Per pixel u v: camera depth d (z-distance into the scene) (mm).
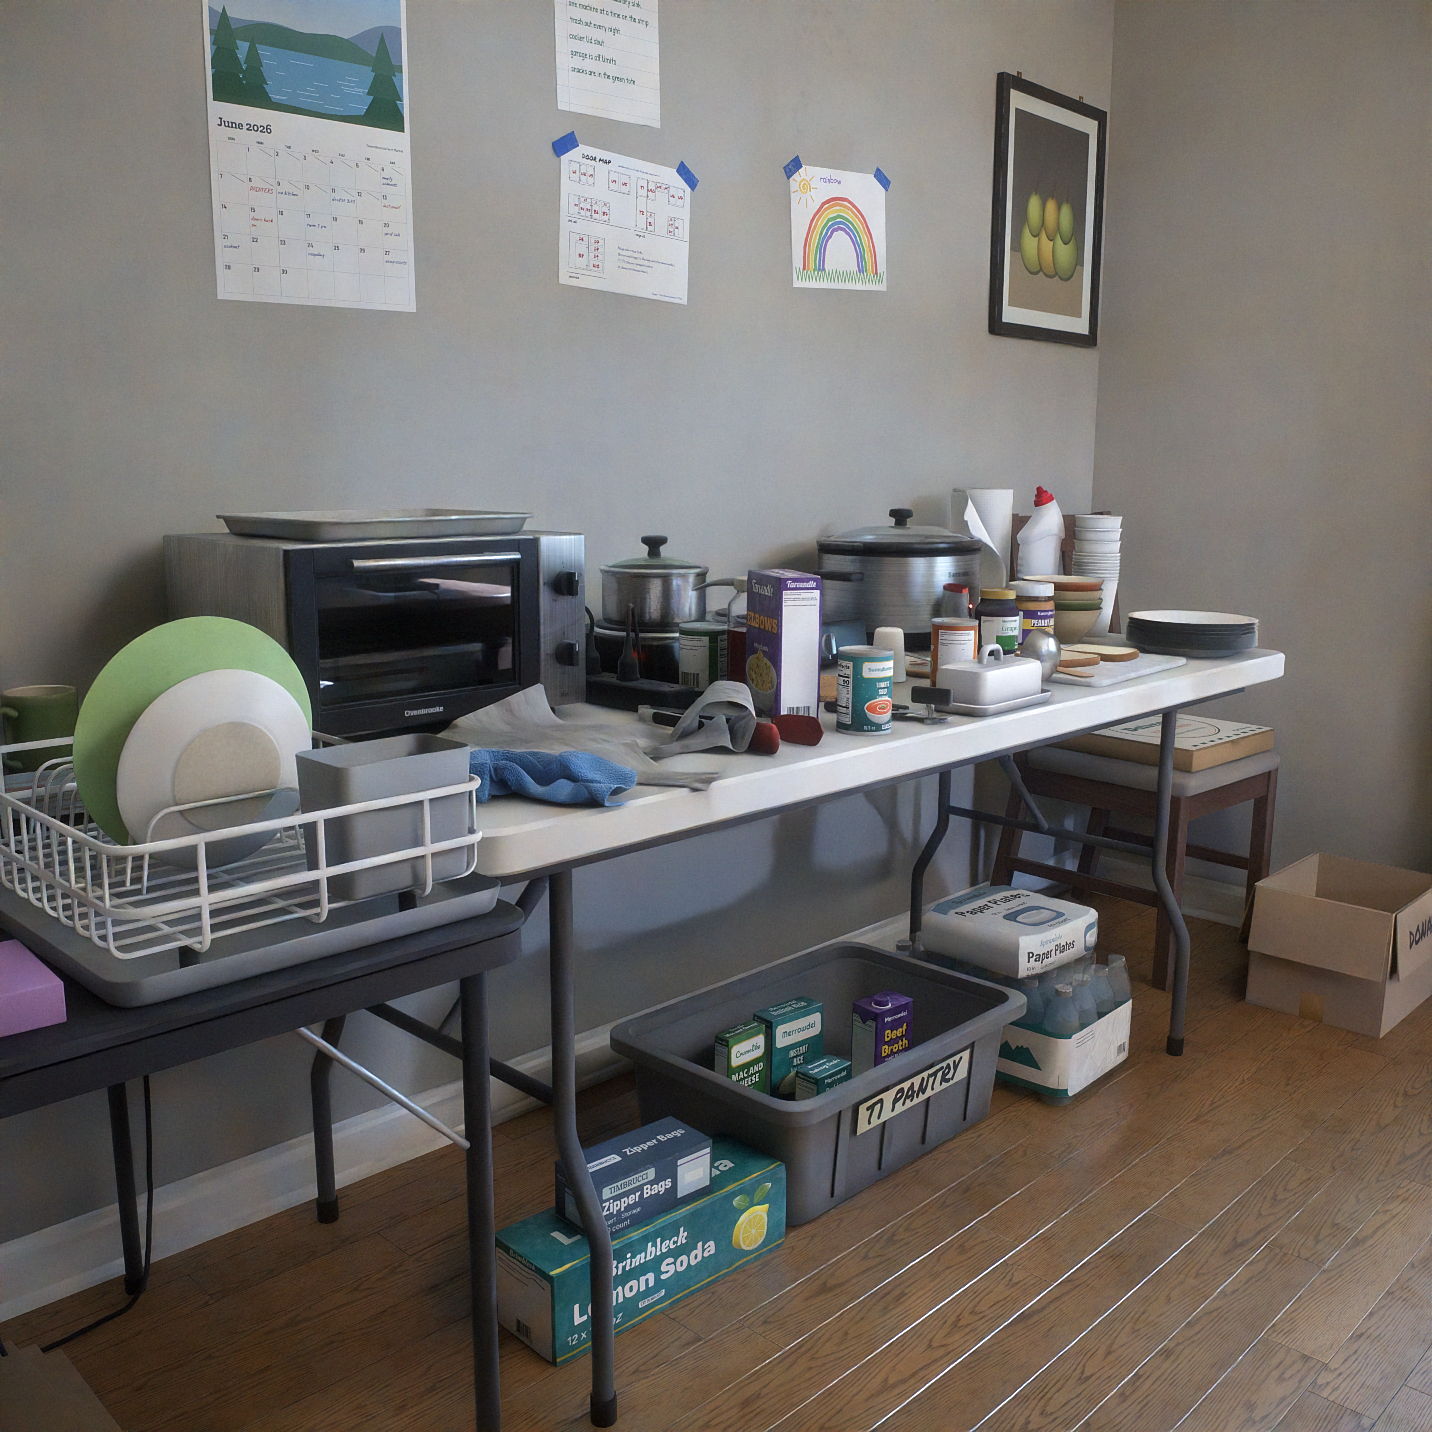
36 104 1548
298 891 1134
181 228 1692
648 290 2256
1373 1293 1775
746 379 2452
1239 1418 1538
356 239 1865
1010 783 3281
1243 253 3037
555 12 2046
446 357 1997
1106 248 3264
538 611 1717
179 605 1652
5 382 1569
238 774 1078
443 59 1923
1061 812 3478
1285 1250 1878
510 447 2102
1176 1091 2370
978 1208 1992
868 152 2607
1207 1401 1568
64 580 1650
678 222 2282
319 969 969
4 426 1575
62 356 1611
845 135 2553
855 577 2359
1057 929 2366
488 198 2011
